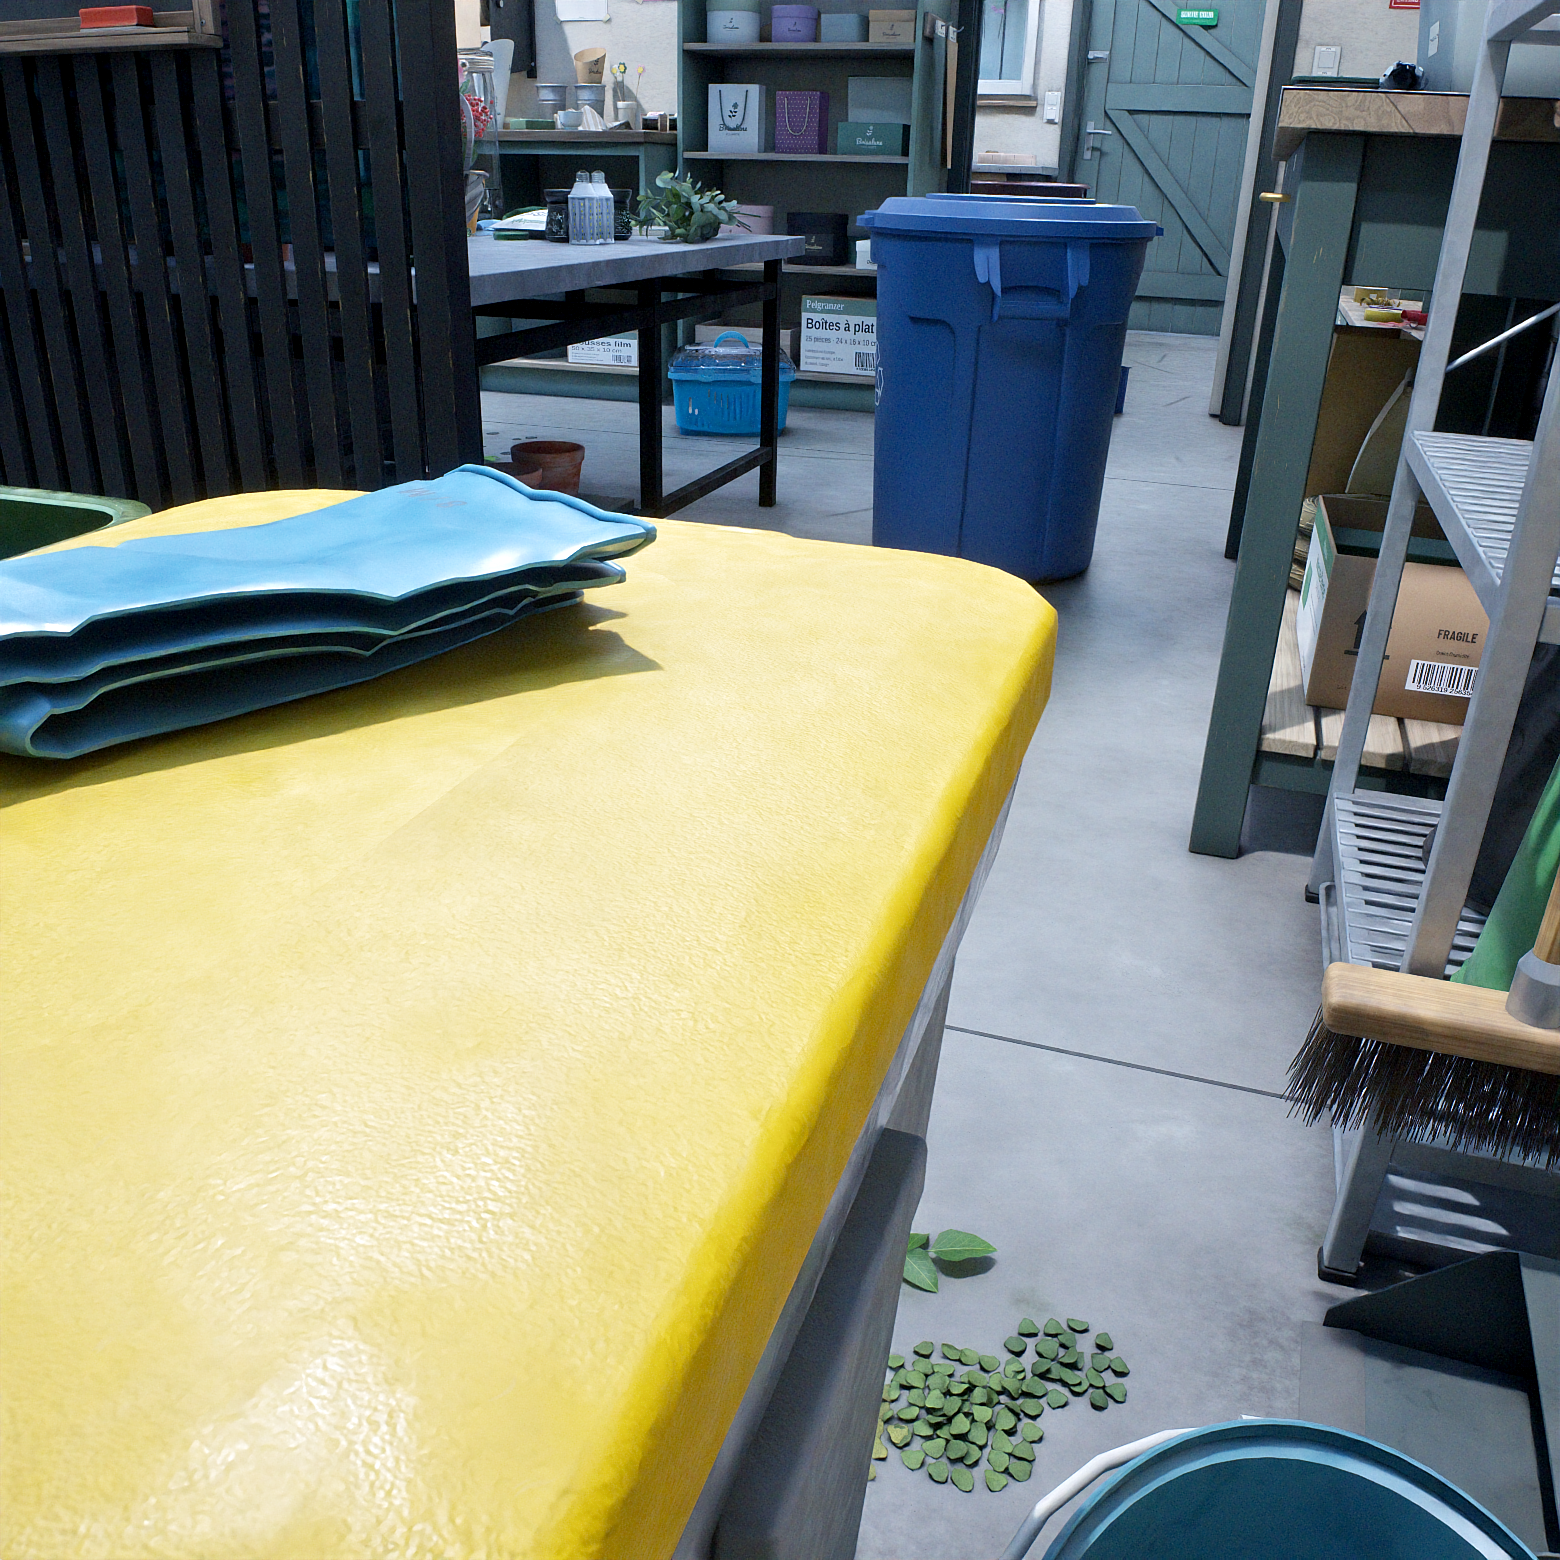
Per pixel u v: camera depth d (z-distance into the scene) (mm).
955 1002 1371
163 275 1874
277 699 317
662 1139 196
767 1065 216
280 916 234
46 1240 164
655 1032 217
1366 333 2694
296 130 1719
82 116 1815
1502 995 867
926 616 416
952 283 2488
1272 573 1518
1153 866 1651
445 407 1806
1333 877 1556
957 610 428
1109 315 2539
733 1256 185
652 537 351
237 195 1855
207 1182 176
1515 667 807
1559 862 973
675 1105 203
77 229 1891
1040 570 2730
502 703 329
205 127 1760
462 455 1839
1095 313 2515
